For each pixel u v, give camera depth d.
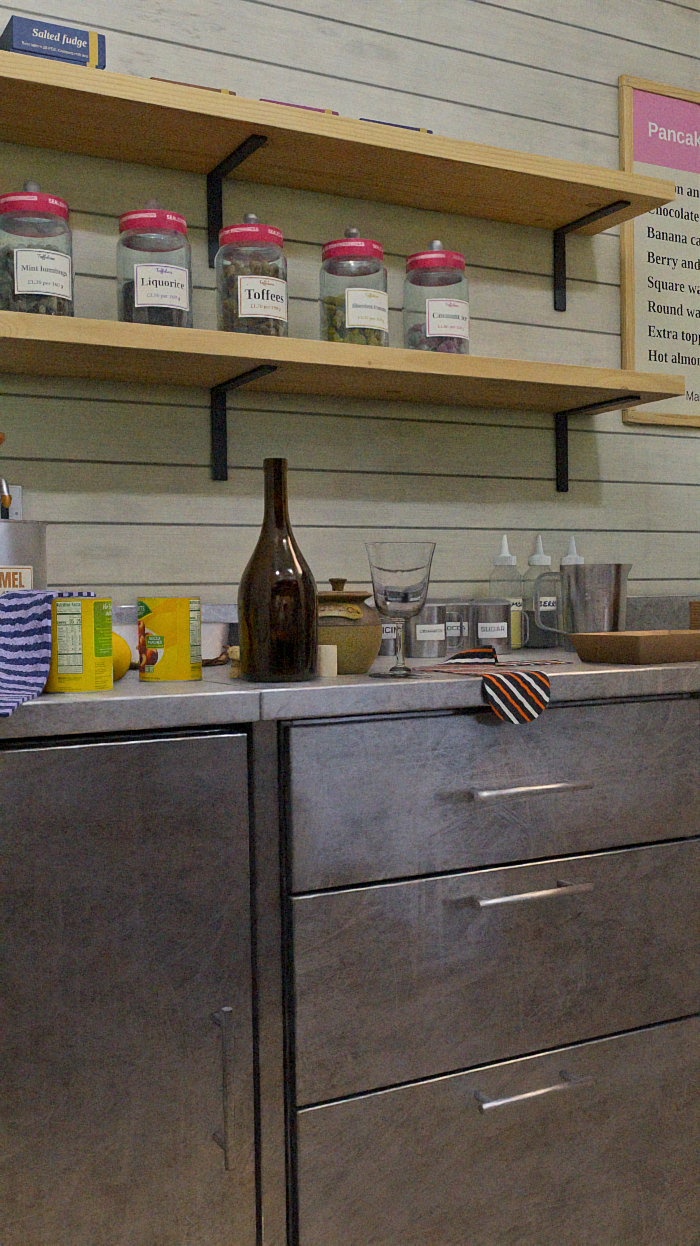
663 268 2.348
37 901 1.181
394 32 2.073
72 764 1.196
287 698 1.294
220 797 1.270
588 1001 1.518
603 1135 1.532
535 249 2.220
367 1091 1.380
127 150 1.805
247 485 1.959
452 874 1.422
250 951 1.290
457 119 2.136
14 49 1.614
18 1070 1.175
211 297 1.924
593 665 1.603
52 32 1.635
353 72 2.037
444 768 1.411
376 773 1.369
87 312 1.831
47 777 1.184
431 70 2.109
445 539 2.138
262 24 1.958
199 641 1.437
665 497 2.377
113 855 1.217
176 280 1.709
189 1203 1.261
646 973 1.562
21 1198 1.179
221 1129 1.277
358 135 1.787
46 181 1.799
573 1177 1.511
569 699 1.473
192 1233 1.263
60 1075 1.195
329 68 2.016
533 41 2.210
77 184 1.820
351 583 2.051
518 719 1.423
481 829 1.437
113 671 1.383
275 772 1.316
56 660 1.257
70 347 1.601
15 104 1.632
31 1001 1.180
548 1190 1.493
